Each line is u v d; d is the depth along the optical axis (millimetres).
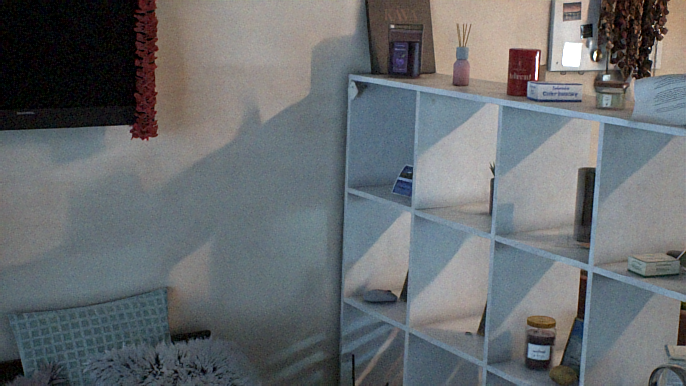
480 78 3905
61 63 2967
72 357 3107
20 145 3069
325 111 3584
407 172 3540
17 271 3128
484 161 3450
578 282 3240
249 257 3528
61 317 3139
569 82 2979
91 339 3135
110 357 3019
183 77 3295
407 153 3746
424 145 3313
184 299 3429
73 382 3096
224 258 3479
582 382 2788
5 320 3135
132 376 2959
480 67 3896
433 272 3419
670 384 2782
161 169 3310
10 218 3090
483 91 3156
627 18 4213
